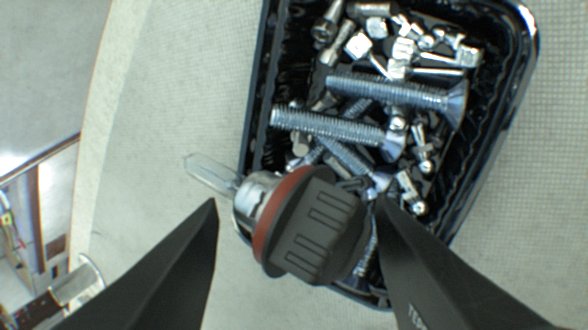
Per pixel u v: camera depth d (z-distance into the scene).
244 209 0.084
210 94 0.225
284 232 0.076
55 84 1.404
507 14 0.105
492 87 0.121
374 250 0.171
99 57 0.270
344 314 0.244
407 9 0.150
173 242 0.076
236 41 0.201
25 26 1.047
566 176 0.139
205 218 0.087
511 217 0.161
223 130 0.231
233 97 0.217
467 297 0.055
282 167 0.206
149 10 0.224
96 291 0.500
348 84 0.154
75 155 2.000
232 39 0.202
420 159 0.158
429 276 0.062
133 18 0.234
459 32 0.134
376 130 0.160
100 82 0.281
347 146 0.169
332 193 0.075
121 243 0.372
